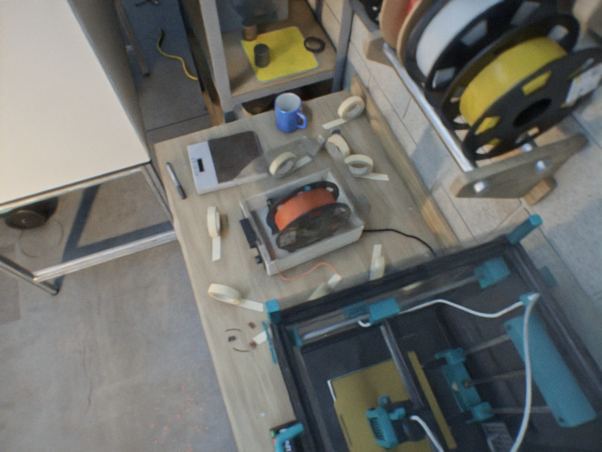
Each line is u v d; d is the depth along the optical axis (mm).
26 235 2092
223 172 1179
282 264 1023
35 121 1036
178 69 2614
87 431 1692
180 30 2779
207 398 1751
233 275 1073
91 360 1819
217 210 1105
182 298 1947
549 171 668
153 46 2709
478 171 583
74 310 1919
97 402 1741
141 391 1762
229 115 1370
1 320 1897
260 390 948
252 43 1397
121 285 1974
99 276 1994
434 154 1024
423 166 1095
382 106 1211
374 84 1214
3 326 1885
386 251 1103
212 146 1220
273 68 1344
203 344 1852
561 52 494
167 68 2618
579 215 665
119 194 2201
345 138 1271
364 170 1188
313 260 1092
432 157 1038
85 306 1928
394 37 682
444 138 633
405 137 1138
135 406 1735
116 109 1092
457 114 594
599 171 606
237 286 1060
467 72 511
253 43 1397
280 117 1223
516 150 727
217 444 1672
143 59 2471
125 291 1961
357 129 1287
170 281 1984
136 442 1674
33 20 823
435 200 1092
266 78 1324
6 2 779
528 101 504
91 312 1915
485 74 515
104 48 1050
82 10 911
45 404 1737
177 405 1738
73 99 1018
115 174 1356
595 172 613
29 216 2008
